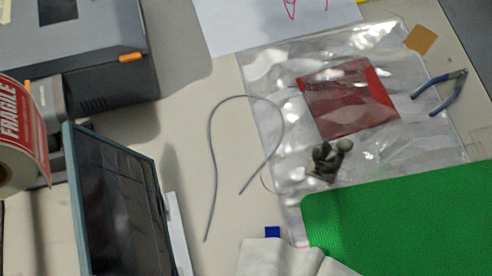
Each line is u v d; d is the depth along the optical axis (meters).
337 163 0.766
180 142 0.873
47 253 0.792
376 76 0.924
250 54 0.949
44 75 0.771
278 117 0.893
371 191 0.830
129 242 0.688
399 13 0.991
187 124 0.888
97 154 0.706
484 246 0.791
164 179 0.845
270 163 0.857
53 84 0.721
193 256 0.791
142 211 0.745
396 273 0.774
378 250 0.789
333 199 0.825
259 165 0.855
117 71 0.808
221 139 0.876
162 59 0.945
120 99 0.872
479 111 0.898
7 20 0.777
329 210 0.817
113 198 0.698
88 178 0.670
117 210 0.695
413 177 0.840
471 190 0.830
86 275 0.593
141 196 0.758
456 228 0.803
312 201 0.824
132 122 0.890
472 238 0.796
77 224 0.621
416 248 0.790
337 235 0.800
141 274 0.681
